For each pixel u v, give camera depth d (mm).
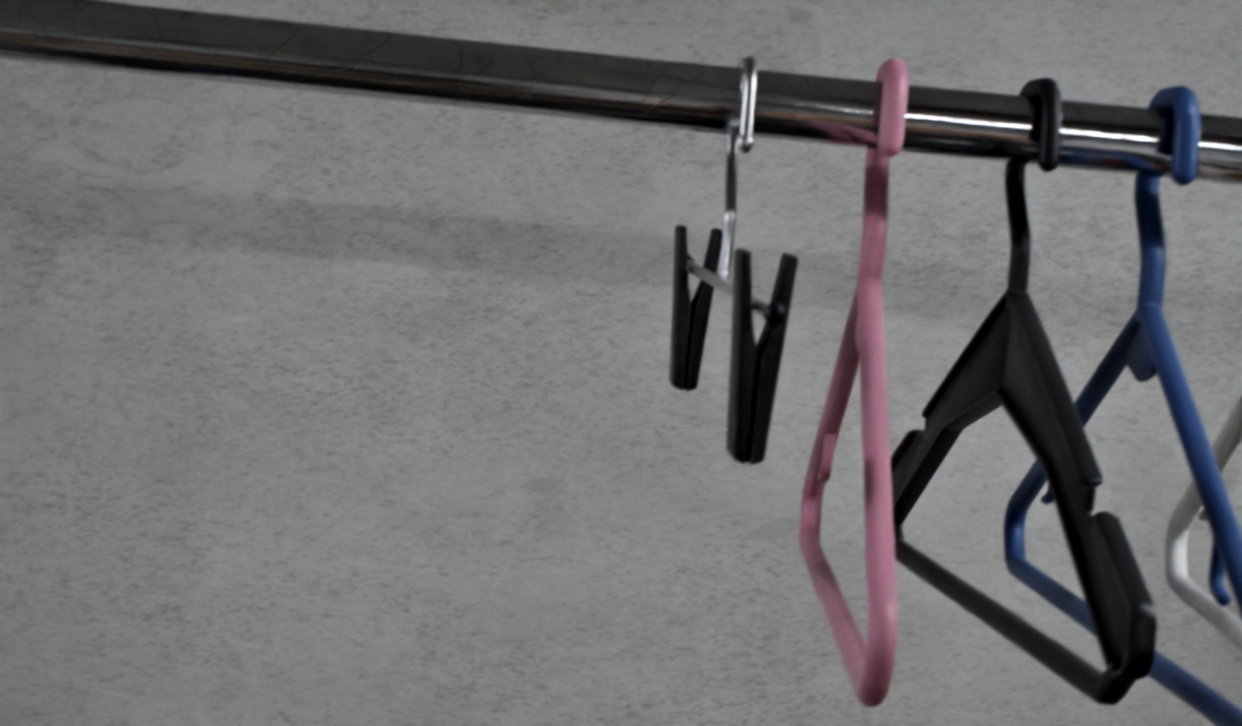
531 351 1577
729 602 1589
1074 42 1573
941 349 1582
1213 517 933
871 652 861
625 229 1574
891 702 1595
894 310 1580
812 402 1583
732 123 1043
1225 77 1576
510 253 1573
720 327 1579
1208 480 950
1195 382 1587
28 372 1571
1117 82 1575
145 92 1562
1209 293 1584
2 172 1563
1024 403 1023
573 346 1577
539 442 1580
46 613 1580
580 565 1586
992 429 1586
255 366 1574
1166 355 1023
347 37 1038
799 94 1040
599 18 1565
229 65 1036
